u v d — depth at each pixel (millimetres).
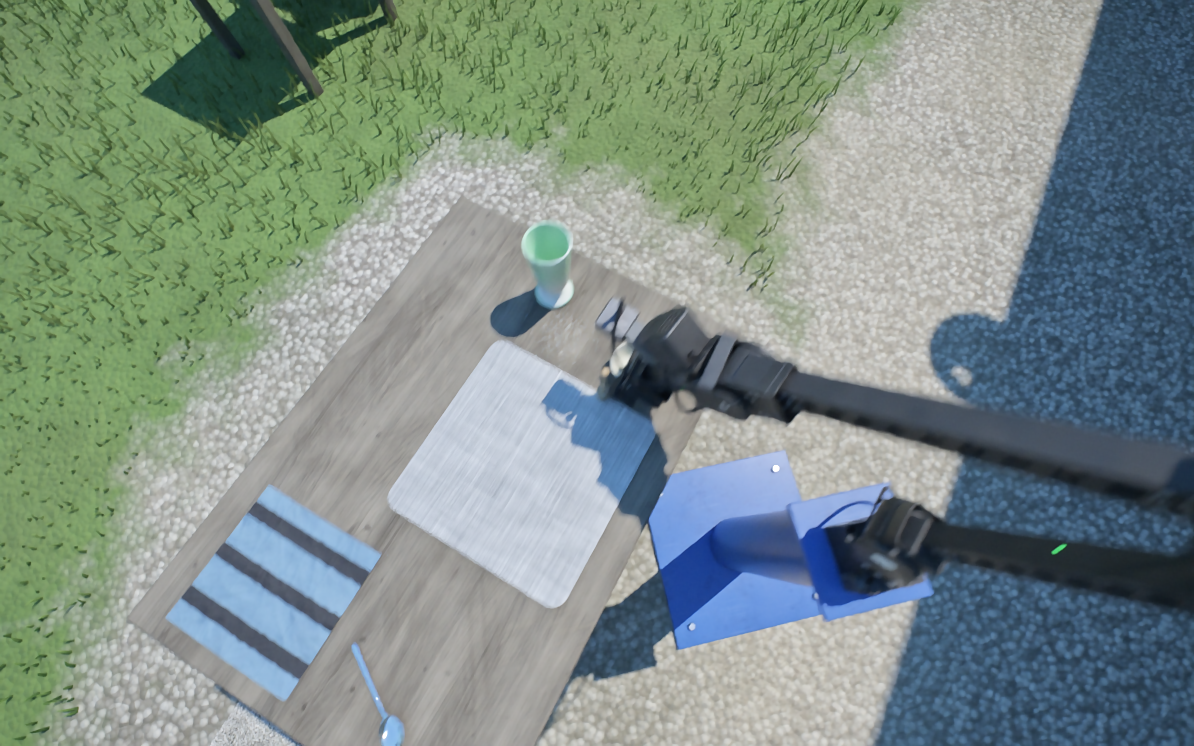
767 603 1339
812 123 1898
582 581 657
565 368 754
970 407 366
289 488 688
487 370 748
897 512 583
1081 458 307
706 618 1324
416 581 653
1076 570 401
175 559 655
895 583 632
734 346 552
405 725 600
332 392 734
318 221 1687
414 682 615
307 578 650
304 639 627
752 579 1358
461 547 666
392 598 646
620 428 724
